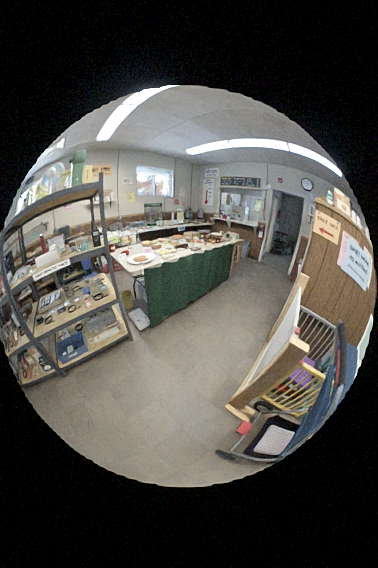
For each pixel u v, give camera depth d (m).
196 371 1.074
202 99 0.446
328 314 0.719
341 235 0.465
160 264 1.172
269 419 0.513
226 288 2.243
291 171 1.800
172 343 1.323
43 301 0.809
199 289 1.825
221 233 2.365
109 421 0.595
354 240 0.343
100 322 1.294
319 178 1.258
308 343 0.925
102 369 0.981
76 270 2.410
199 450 0.484
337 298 0.623
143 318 1.516
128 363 1.086
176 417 0.726
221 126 1.134
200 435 0.598
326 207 0.497
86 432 0.408
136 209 3.008
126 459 0.319
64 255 0.657
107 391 0.817
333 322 0.675
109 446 0.385
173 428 0.647
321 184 1.308
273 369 0.429
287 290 2.265
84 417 0.532
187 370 1.081
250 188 2.863
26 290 1.414
